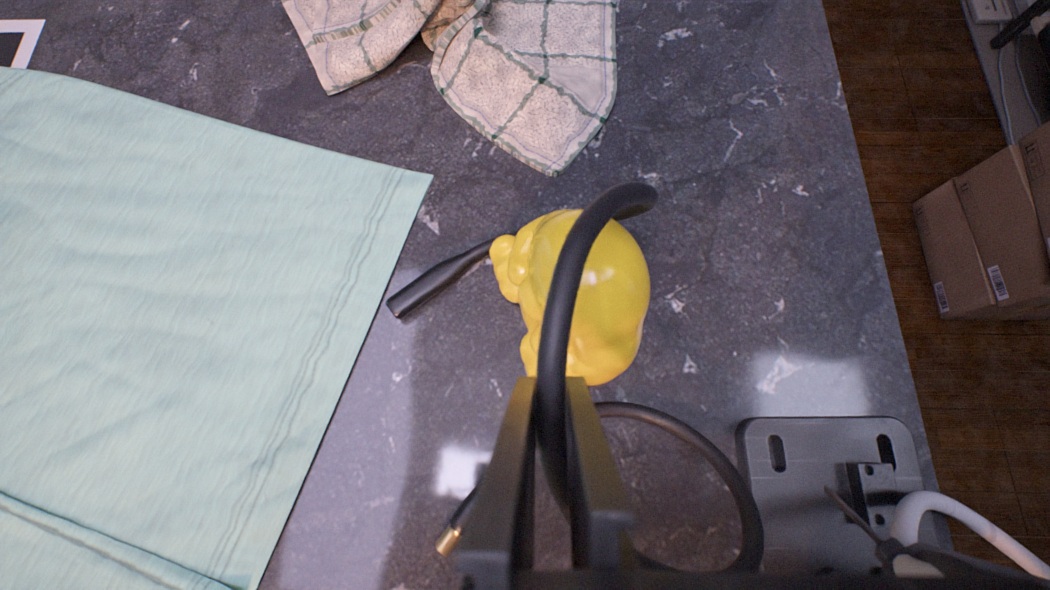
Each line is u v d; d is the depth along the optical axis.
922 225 1.044
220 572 0.209
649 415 0.220
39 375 0.237
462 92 0.277
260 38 0.302
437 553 0.212
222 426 0.228
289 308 0.245
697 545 0.210
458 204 0.264
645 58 0.291
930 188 1.089
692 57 0.291
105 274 0.253
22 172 0.273
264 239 0.257
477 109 0.275
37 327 0.245
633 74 0.288
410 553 0.212
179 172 0.271
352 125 0.281
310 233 0.257
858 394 0.229
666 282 0.247
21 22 0.310
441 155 0.273
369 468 0.223
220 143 0.276
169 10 0.310
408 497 0.219
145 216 0.263
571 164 0.270
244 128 0.280
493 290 0.248
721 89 0.283
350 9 0.290
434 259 0.254
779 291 0.245
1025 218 0.824
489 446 0.225
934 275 1.011
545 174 0.268
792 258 0.250
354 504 0.218
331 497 0.219
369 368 0.237
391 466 0.223
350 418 0.230
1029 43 1.199
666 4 0.303
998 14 1.203
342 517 0.217
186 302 0.247
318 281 0.249
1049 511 0.884
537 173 0.268
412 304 0.237
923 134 1.132
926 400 0.949
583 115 0.271
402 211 0.260
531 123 0.270
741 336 0.238
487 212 0.262
